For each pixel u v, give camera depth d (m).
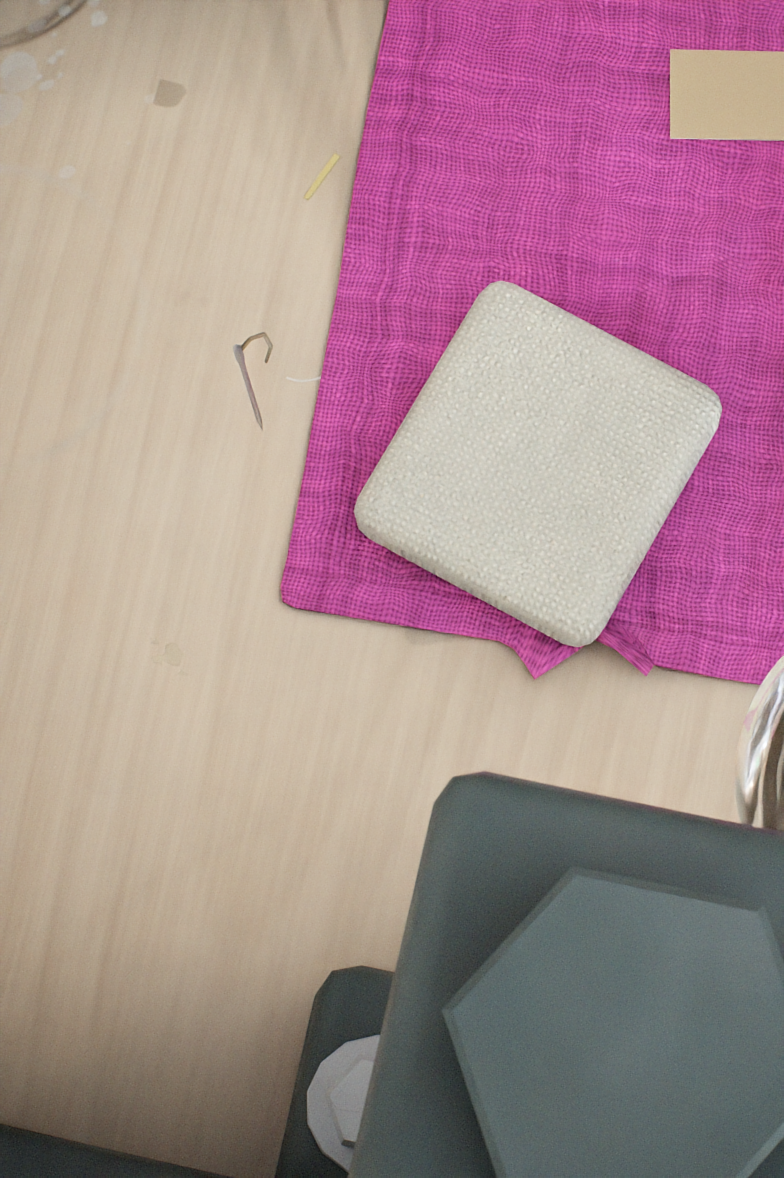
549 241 0.672
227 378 0.664
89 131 0.678
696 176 0.677
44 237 0.671
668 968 0.318
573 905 0.320
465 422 0.644
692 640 0.650
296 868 0.638
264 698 0.647
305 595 0.651
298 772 0.643
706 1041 0.317
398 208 0.673
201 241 0.672
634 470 0.643
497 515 0.639
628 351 0.650
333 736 0.645
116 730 0.644
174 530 0.656
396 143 0.677
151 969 0.632
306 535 0.654
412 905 0.339
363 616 0.650
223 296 0.669
